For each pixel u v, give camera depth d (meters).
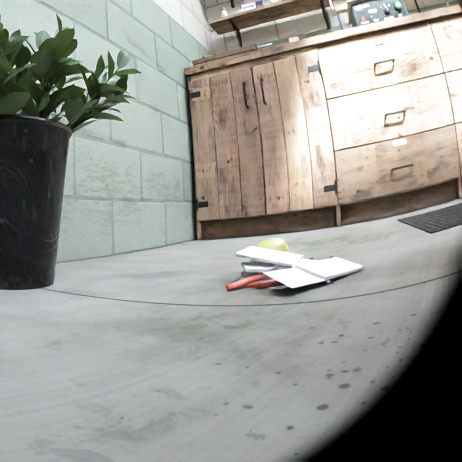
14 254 0.624
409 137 1.149
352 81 1.384
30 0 1.147
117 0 1.585
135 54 1.616
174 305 0.474
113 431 0.152
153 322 0.396
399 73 1.220
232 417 0.148
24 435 0.145
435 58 1.081
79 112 0.735
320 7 2.022
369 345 0.180
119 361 0.274
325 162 1.417
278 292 0.451
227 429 0.135
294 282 0.429
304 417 0.121
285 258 0.537
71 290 0.627
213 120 1.835
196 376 0.223
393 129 1.213
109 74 0.739
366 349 0.175
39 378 0.236
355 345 0.192
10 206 0.636
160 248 1.465
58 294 0.589
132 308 0.476
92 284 0.689
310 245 0.911
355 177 1.306
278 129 1.598
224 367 0.231
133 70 0.738
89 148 1.252
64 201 1.112
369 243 0.675
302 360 0.203
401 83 1.250
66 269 0.916
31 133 0.668
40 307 0.489
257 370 0.210
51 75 0.784
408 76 1.184
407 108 1.174
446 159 0.989
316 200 1.409
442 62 1.050
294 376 0.180
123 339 0.338
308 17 2.118
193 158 1.923
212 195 1.748
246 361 0.233
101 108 0.824
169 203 1.631
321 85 1.488
